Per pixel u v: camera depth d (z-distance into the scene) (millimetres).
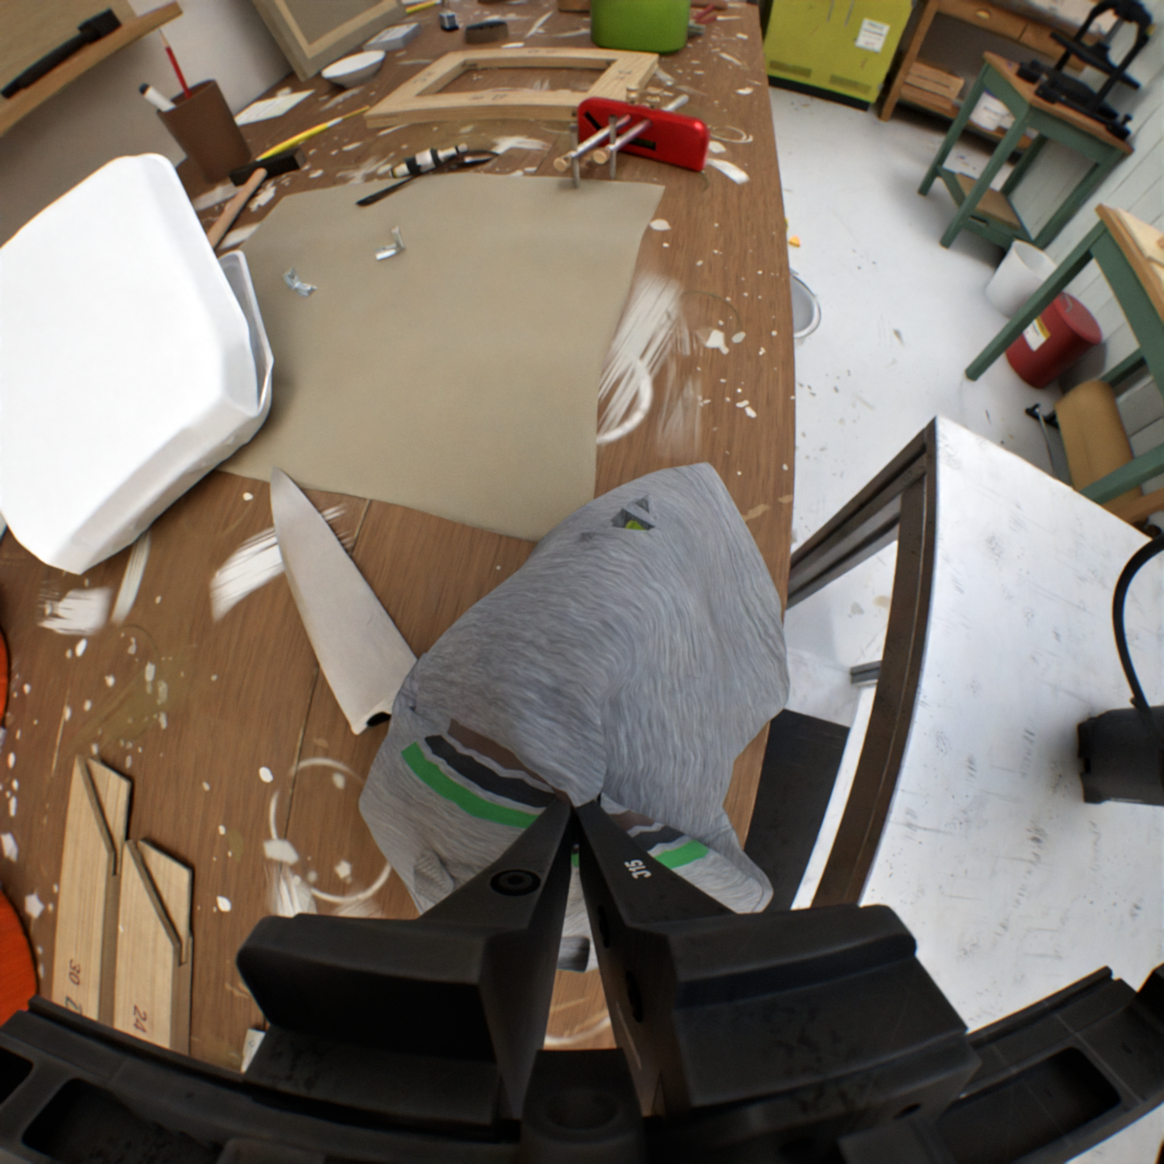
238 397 198
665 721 136
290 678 212
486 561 226
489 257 285
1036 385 1298
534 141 342
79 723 203
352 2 475
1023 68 850
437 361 257
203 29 342
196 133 308
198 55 358
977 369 1250
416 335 265
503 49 415
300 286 283
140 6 261
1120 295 630
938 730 211
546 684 119
